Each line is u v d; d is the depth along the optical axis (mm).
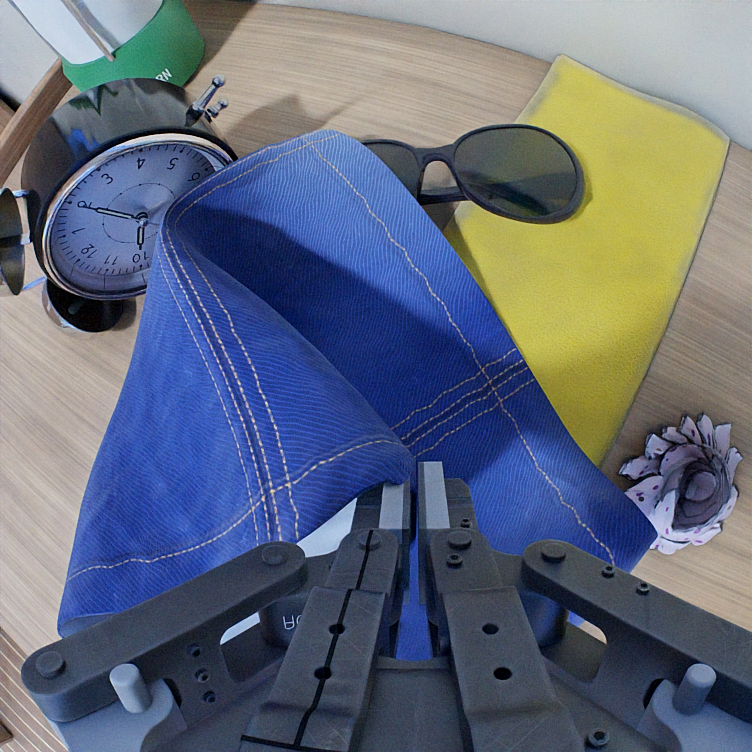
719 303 211
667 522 183
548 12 222
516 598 71
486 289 227
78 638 65
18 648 998
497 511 197
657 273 217
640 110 235
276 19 295
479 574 85
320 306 233
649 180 227
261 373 152
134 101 170
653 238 221
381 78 267
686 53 196
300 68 279
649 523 153
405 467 128
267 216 220
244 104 279
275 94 276
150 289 183
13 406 260
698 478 190
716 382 204
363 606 71
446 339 221
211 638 75
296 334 167
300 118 269
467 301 221
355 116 263
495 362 216
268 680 63
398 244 219
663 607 69
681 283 215
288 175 216
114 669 60
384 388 222
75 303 237
